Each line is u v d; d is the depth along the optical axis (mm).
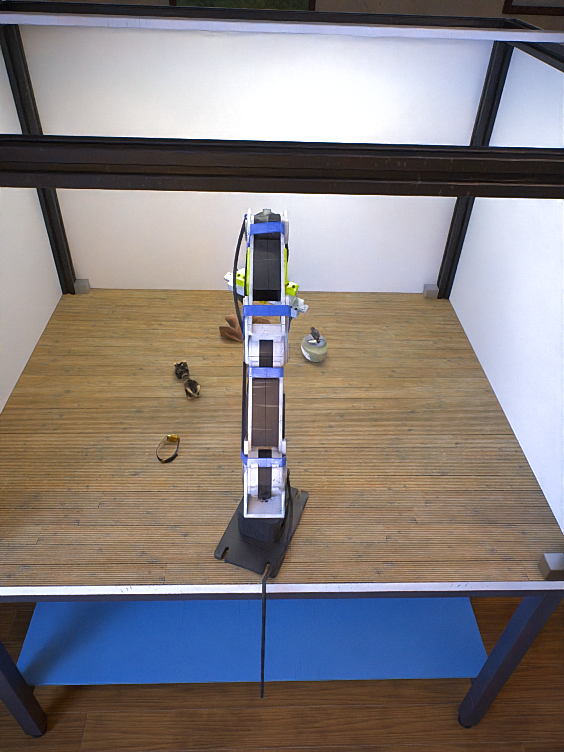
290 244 1742
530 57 1298
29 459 1252
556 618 1827
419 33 1096
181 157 542
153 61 1412
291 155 544
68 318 1683
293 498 1180
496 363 1472
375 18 1334
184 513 1154
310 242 1740
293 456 1286
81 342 1593
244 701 1603
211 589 1044
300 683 1646
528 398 1297
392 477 1247
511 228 1390
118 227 1690
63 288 1771
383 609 1585
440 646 1509
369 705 1607
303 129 1527
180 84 1447
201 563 1067
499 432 1369
